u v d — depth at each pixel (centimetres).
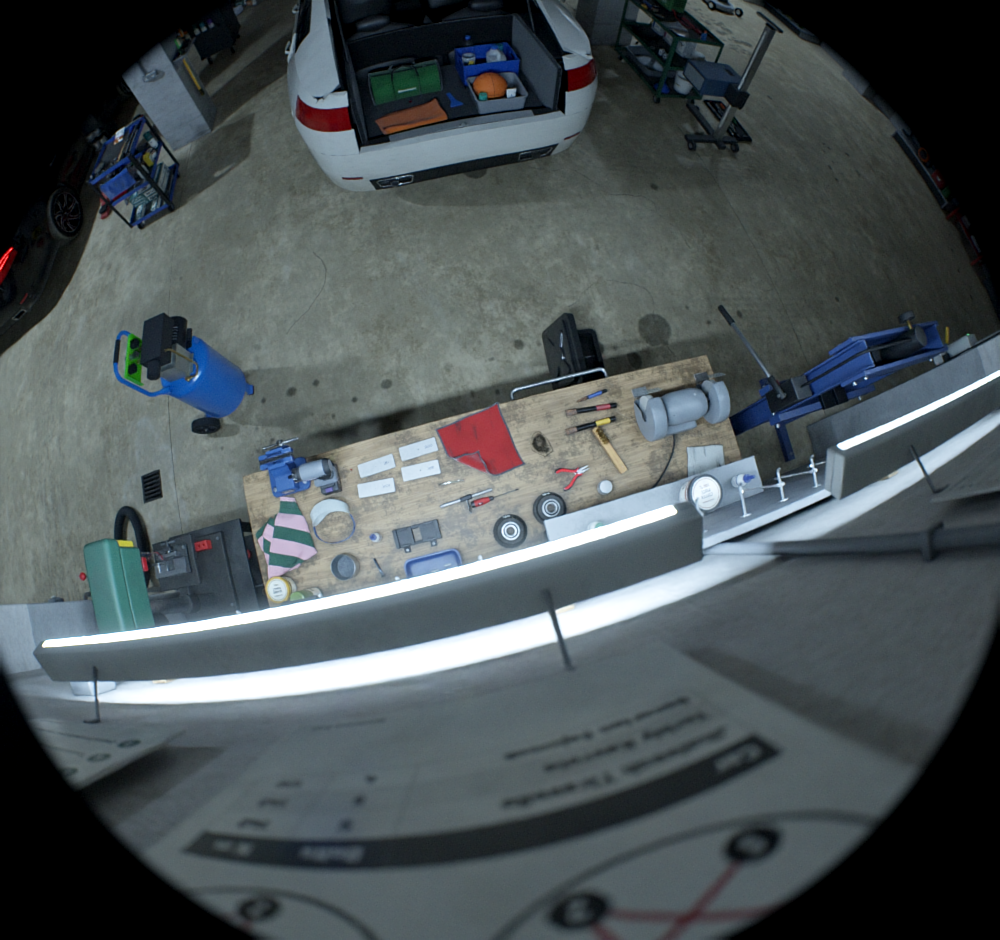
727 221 304.0
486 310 288.8
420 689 47.3
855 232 309.1
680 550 47.5
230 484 271.3
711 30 366.1
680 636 40.6
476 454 182.2
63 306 298.2
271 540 174.5
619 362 283.5
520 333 286.3
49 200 248.7
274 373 282.8
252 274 295.5
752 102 336.1
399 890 10.8
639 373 188.4
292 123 323.6
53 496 268.7
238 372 259.8
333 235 299.6
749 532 88.5
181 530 266.2
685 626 43.2
